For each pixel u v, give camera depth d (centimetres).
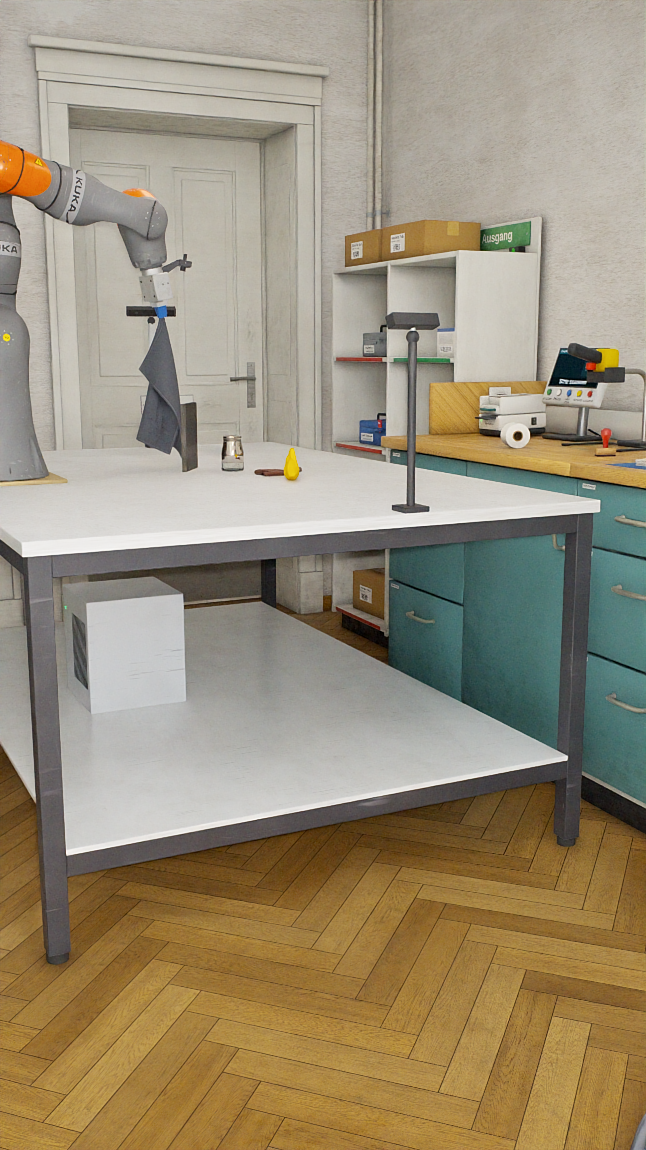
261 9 462.3
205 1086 184.9
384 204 489.3
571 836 273.3
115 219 295.6
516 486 284.3
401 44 465.2
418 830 283.2
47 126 433.2
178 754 270.0
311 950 226.7
